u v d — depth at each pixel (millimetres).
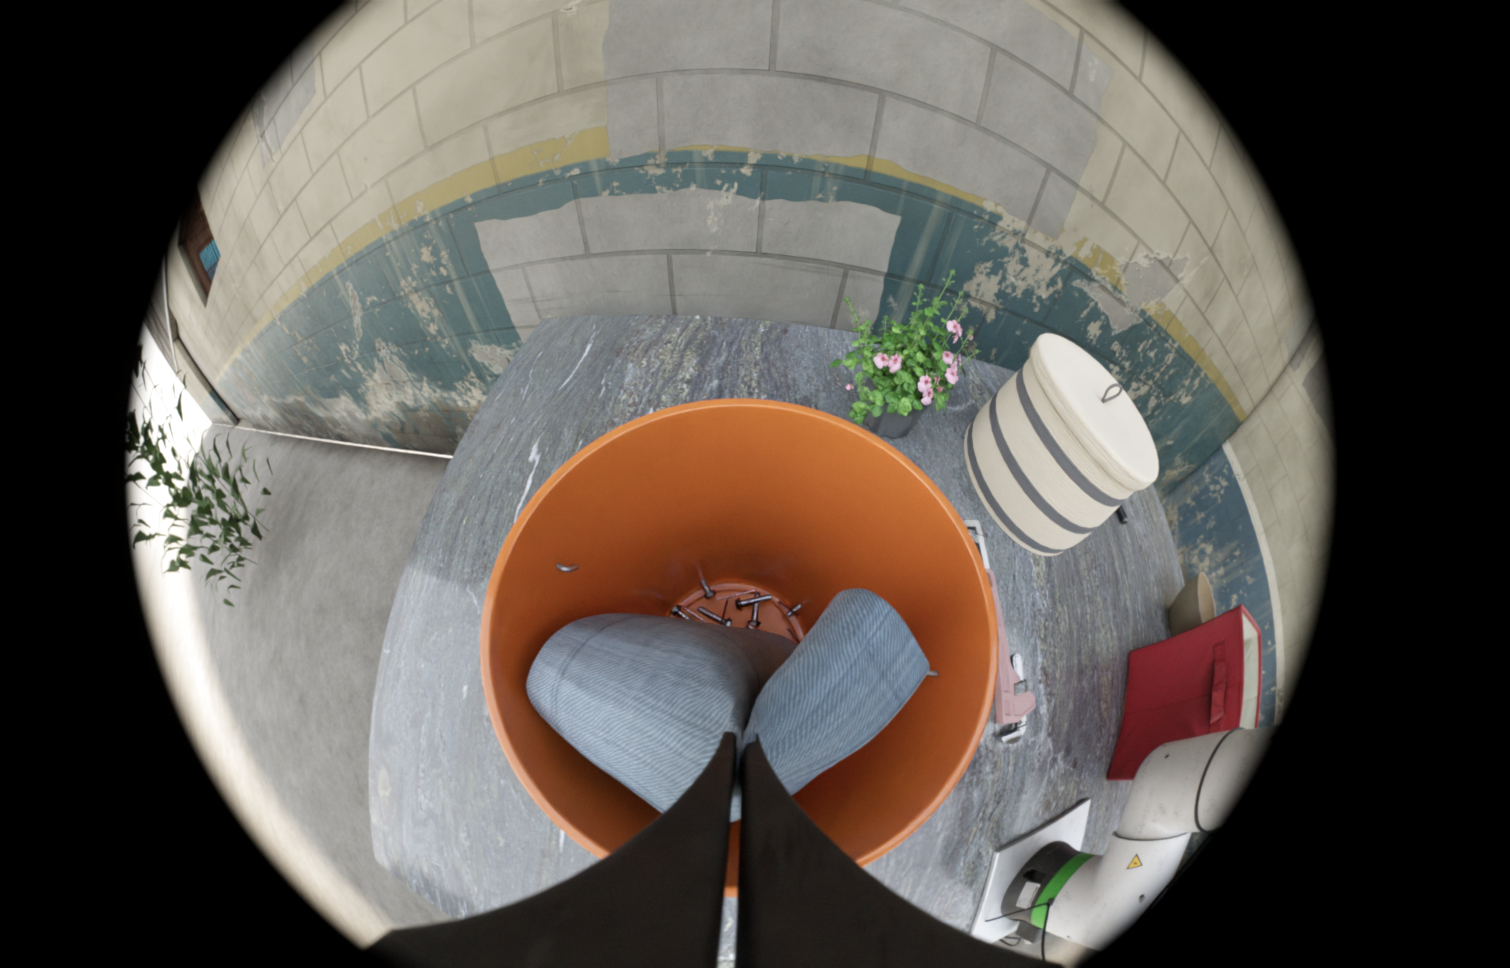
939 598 173
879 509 213
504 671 122
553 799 87
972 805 226
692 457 229
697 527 299
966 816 218
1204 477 752
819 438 209
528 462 502
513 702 116
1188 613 228
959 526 160
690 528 296
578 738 111
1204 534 707
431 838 149
